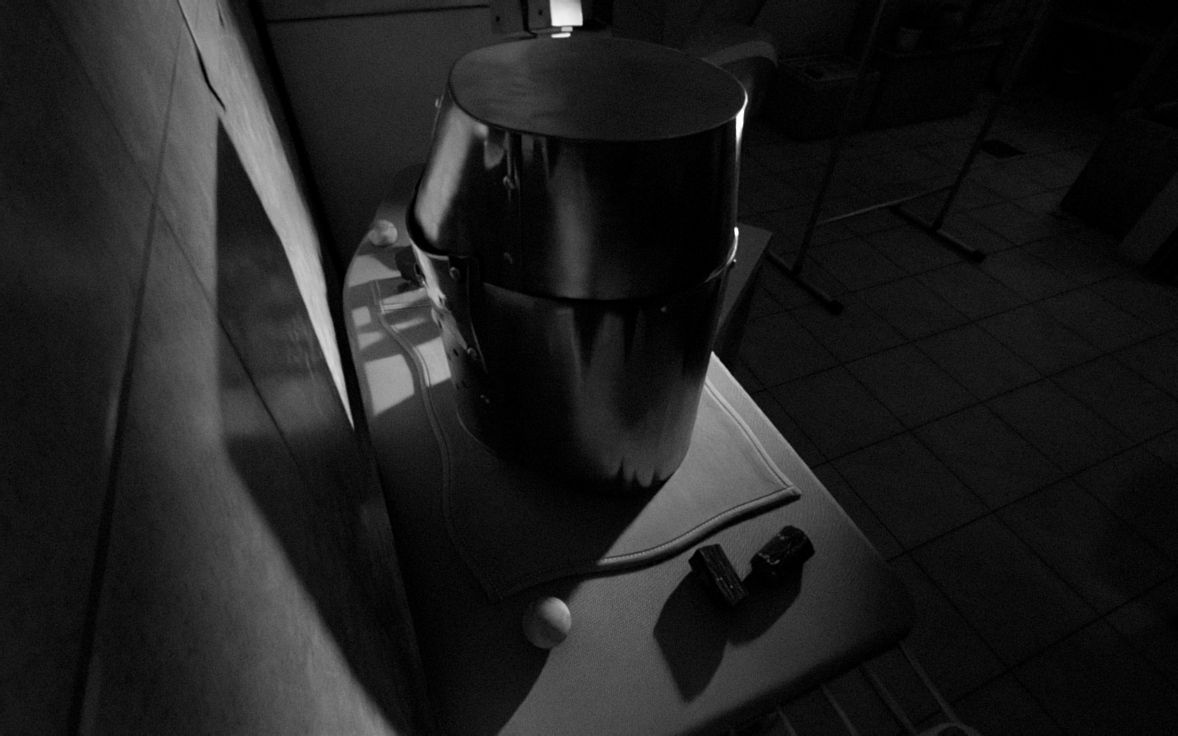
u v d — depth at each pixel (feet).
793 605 1.550
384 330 2.248
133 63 0.649
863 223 8.383
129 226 0.500
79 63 0.496
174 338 0.530
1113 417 5.907
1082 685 4.104
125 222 0.494
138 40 0.696
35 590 0.267
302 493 0.878
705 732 1.349
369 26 2.919
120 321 0.430
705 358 1.530
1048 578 4.655
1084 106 11.967
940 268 7.658
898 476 5.296
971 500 5.144
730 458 1.868
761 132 10.471
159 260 0.549
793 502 1.774
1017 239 8.240
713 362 2.189
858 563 1.641
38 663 0.256
